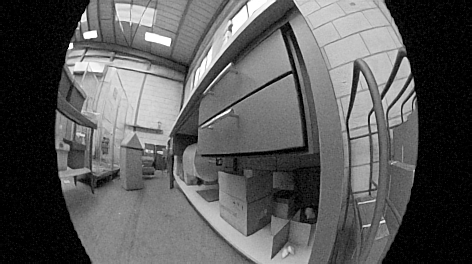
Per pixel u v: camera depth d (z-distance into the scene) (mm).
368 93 389
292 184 874
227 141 345
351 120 523
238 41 305
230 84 366
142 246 361
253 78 280
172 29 3579
